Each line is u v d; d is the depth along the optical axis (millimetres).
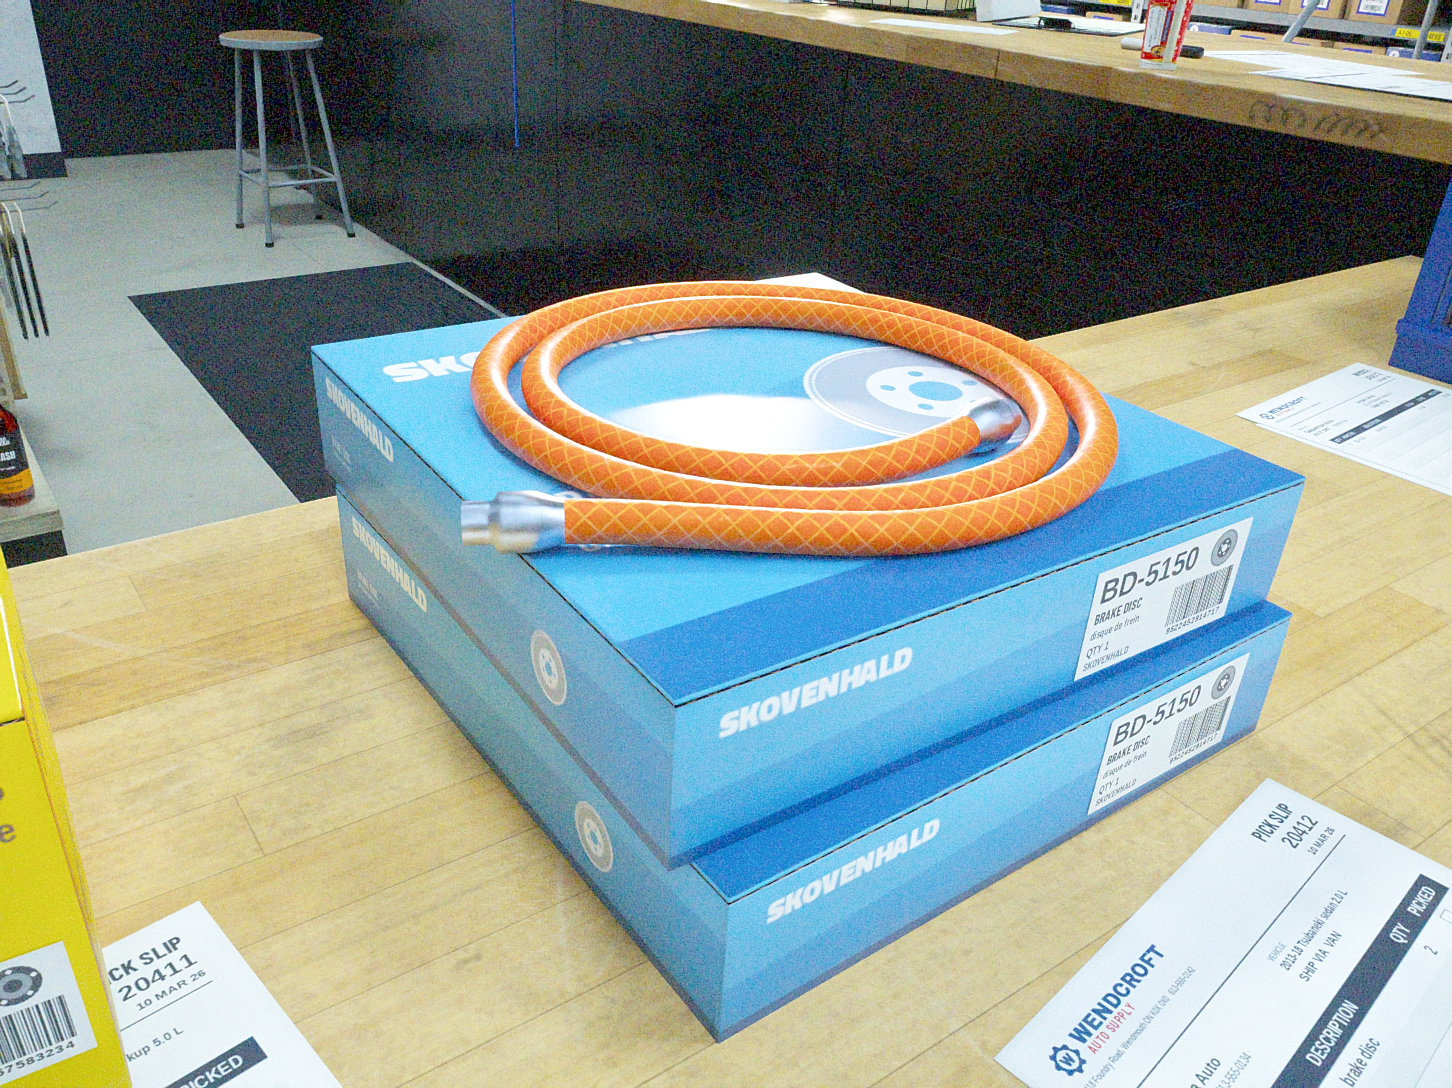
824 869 382
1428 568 708
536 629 409
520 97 3142
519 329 562
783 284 648
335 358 558
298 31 4426
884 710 392
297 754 506
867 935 416
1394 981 425
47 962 328
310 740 515
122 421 2736
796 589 391
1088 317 1827
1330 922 449
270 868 447
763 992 391
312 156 4645
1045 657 436
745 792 370
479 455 471
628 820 382
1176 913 449
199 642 576
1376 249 1453
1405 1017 411
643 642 359
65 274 3693
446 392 527
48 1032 338
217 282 3699
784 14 2149
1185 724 502
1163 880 466
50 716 520
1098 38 2012
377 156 4083
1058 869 468
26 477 1987
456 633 496
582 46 2829
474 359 566
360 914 430
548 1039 387
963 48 1835
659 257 2779
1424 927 449
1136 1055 392
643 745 359
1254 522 484
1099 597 439
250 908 429
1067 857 474
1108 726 460
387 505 524
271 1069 371
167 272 3765
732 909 361
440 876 448
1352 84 1545
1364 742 552
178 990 396
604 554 405
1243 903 456
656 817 363
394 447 496
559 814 452
